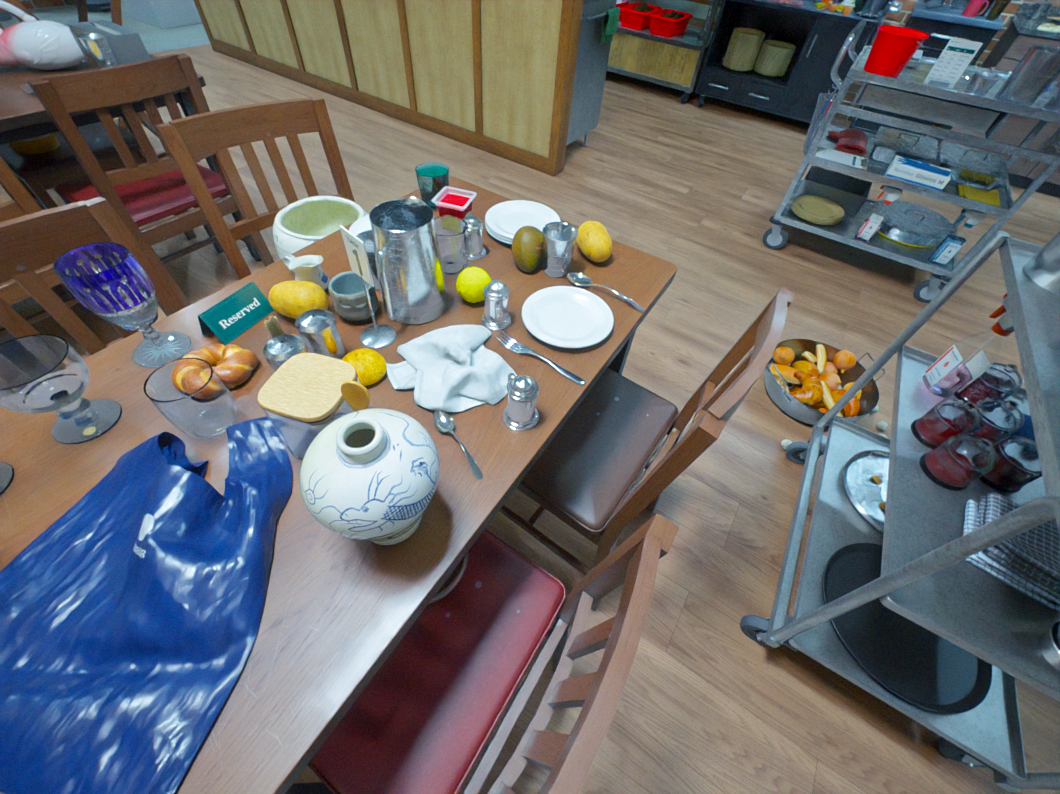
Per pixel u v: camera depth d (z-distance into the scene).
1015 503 0.888
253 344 0.789
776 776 1.038
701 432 0.594
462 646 0.760
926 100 1.930
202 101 1.474
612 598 1.261
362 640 0.508
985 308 2.323
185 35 4.301
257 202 2.479
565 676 0.611
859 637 1.065
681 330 2.038
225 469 0.631
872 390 1.726
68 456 0.627
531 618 0.799
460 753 0.673
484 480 0.649
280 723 0.456
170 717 0.444
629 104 3.995
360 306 0.808
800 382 1.722
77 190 1.591
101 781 0.414
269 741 0.446
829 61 3.426
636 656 1.173
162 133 1.054
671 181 3.040
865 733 1.104
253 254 2.101
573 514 0.941
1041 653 0.769
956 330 2.185
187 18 4.500
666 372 1.857
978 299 2.373
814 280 2.381
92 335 0.904
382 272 0.723
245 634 0.498
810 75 3.532
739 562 1.356
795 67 3.551
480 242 0.990
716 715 1.104
